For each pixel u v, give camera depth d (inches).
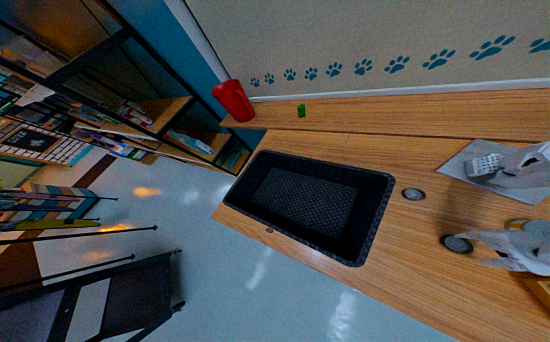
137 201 72.06
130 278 42.75
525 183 8.75
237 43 18.27
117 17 17.04
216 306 38.08
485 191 10.98
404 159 14.00
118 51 24.59
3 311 28.11
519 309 8.11
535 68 12.32
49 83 14.89
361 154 15.69
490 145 11.98
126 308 38.50
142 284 40.48
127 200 75.32
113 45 17.54
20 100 31.50
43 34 26.39
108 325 37.80
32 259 77.01
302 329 30.71
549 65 11.91
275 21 14.80
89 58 16.41
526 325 7.81
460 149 12.87
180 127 56.61
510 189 10.32
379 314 28.24
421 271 10.03
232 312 36.28
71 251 69.65
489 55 12.41
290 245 13.55
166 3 15.11
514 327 7.90
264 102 27.23
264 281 37.31
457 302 8.91
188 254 48.29
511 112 13.12
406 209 12.02
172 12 15.78
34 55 15.91
